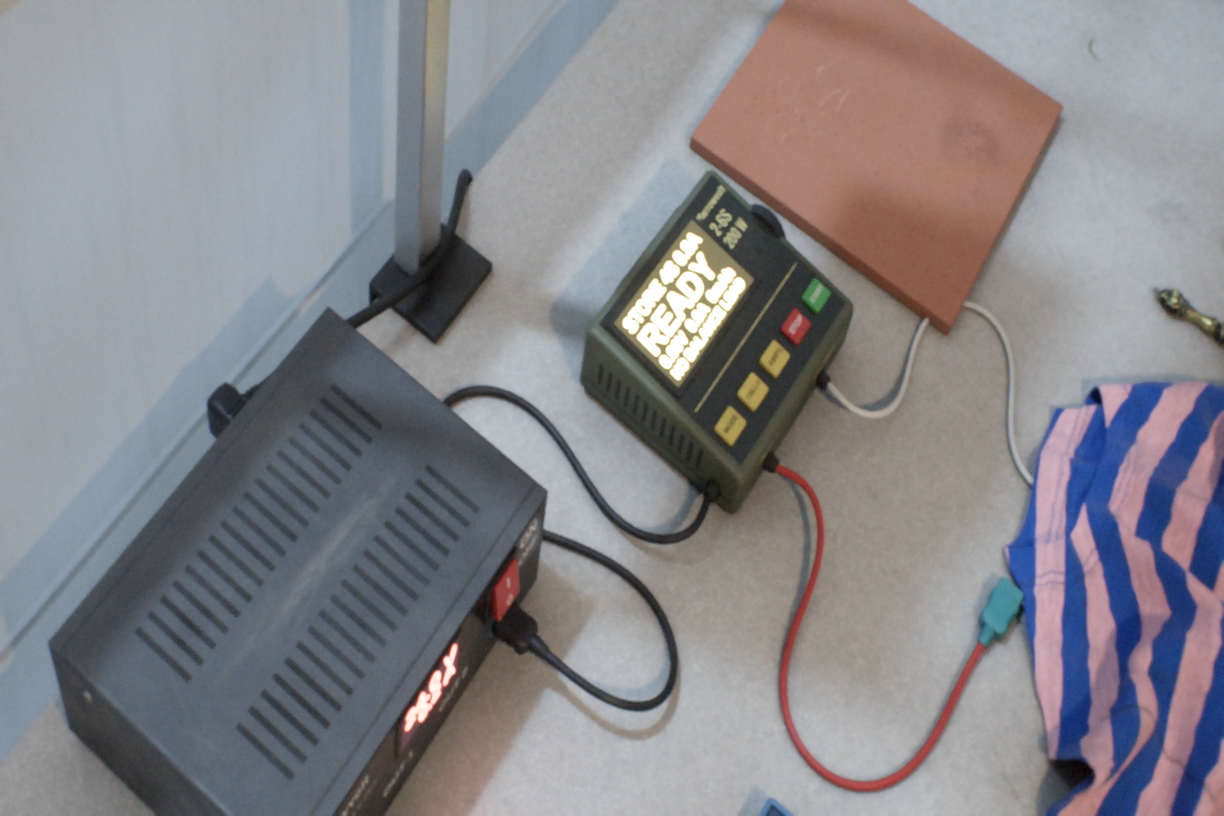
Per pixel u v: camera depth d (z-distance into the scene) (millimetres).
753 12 1089
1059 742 835
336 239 990
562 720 805
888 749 822
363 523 759
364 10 903
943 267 983
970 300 985
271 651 720
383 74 956
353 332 815
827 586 867
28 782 750
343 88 918
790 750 814
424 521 765
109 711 701
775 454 906
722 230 924
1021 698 849
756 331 897
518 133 1002
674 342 878
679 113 1031
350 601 738
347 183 972
